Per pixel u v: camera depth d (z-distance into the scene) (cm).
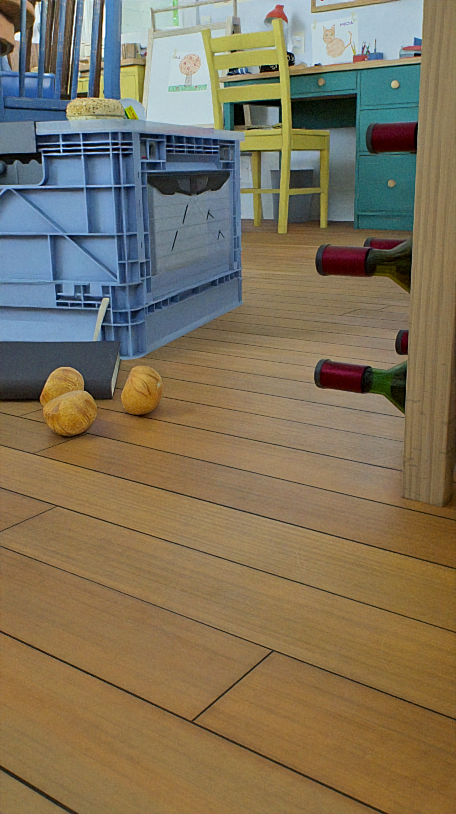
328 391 108.5
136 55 493.3
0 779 40.1
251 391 109.3
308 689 46.6
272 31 347.4
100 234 124.4
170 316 142.0
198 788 39.3
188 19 480.1
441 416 68.9
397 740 42.3
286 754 41.5
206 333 148.7
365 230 380.9
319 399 104.9
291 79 388.6
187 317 149.8
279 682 47.3
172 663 49.4
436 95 62.6
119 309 127.6
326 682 47.2
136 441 90.1
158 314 137.0
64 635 52.6
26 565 62.1
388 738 42.5
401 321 156.3
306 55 443.5
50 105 193.4
